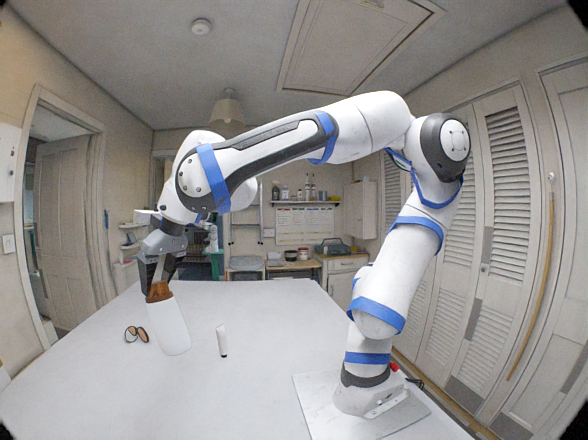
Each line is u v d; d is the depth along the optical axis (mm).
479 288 914
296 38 988
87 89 955
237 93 1680
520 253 661
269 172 2561
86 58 727
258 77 1443
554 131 381
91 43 627
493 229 854
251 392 495
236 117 1524
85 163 1231
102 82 1058
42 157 1064
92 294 1256
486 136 849
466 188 1068
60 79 642
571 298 274
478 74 776
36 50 323
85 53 679
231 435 325
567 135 305
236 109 1537
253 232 2556
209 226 3015
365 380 380
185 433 300
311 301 1185
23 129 456
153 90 1405
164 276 453
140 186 2094
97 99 1113
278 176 2579
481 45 648
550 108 365
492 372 625
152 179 2355
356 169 2635
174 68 1176
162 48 931
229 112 1498
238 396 473
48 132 1430
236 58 1179
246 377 562
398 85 1411
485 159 885
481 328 835
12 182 393
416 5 580
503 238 785
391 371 429
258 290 1359
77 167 1198
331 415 387
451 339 1057
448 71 1014
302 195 2632
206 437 304
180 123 2222
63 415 153
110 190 1503
